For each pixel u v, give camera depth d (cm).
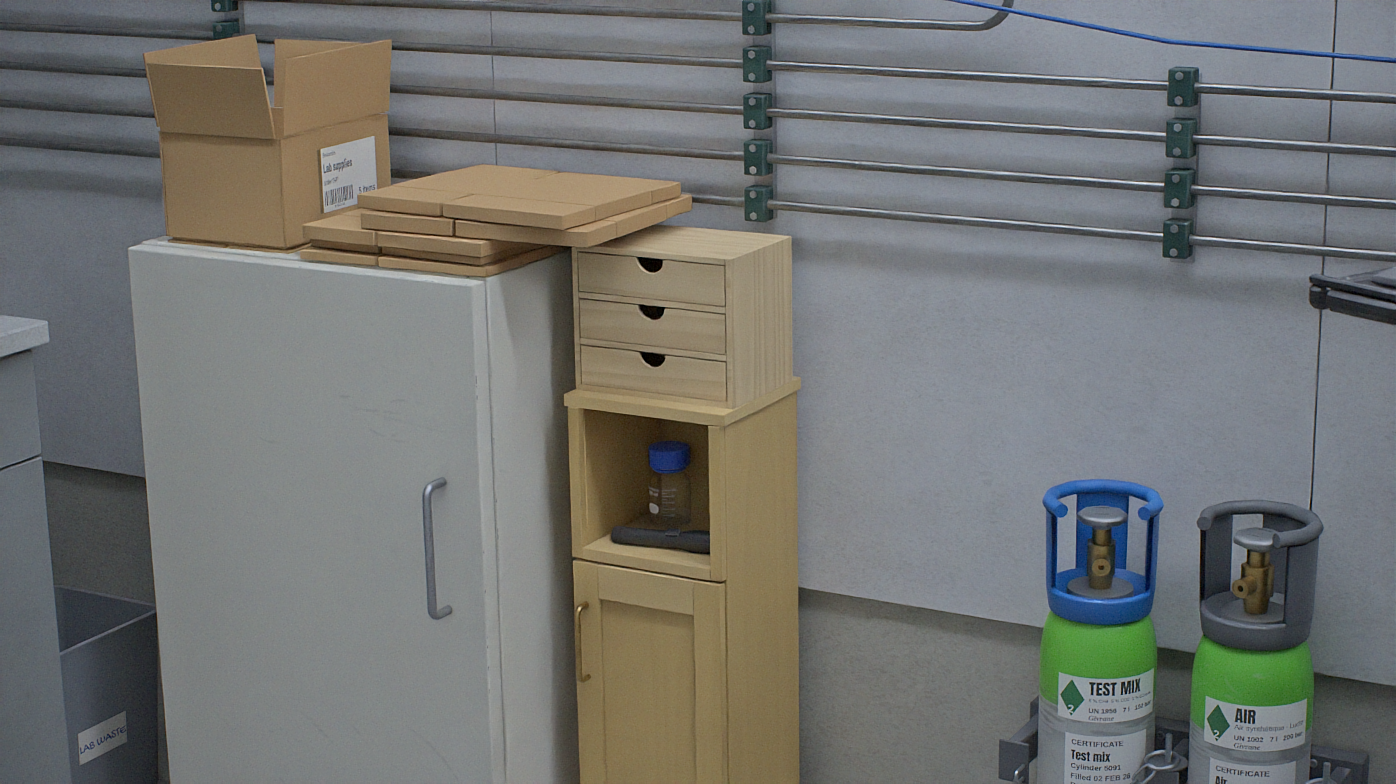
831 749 326.9
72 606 369.2
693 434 321.6
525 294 303.5
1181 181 278.7
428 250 298.4
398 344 301.1
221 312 314.3
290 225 312.0
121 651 353.6
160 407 323.6
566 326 312.9
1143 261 287.4
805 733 328.4
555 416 313.0
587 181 310.7
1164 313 287.6
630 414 301.5
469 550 303.2
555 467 314.4
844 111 299.6
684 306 296.9
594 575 309.5
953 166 296.7
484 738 309.2
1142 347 290.0
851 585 317.9
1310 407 281.4
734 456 299.6
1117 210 287.5
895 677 319.3
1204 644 279.7
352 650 316.8
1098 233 286.0
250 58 334.5
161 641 333.9
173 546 328.5
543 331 308.2
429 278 297.5
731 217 313.8
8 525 315.2
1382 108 269.3
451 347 297.2
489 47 322.7
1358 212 273.3
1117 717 285.4
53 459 385.8
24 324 311.4
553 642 318.9
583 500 308.7
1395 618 282.3
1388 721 286.9
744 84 308.3
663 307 313.3
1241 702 275.5
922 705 318.2
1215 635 276.7
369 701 317.4
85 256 372.0
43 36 365.7
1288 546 271.0
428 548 301.2
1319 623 287.1
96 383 377.2
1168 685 300.0
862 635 320.3
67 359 379.1
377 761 319.2
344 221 309.4
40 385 383.4
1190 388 288.2
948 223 295.5
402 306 299.4
